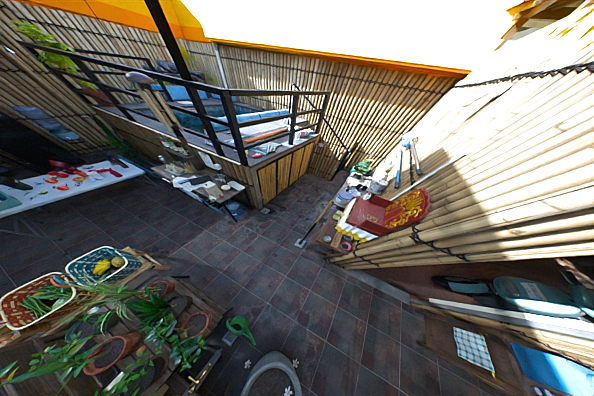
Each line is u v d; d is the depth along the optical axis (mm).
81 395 660
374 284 1875
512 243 502
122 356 764
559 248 446
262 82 3298
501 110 780
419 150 1563
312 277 1842
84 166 1887
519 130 597
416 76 2161
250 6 2420
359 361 1336
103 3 2360
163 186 2724
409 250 829
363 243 1270
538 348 998
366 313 1626
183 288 1317
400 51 1908
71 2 2168
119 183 2632
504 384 919
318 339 1412
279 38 2373
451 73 1982
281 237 2226
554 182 392
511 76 902
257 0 2327
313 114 3335
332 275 1894
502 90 856
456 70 1830
